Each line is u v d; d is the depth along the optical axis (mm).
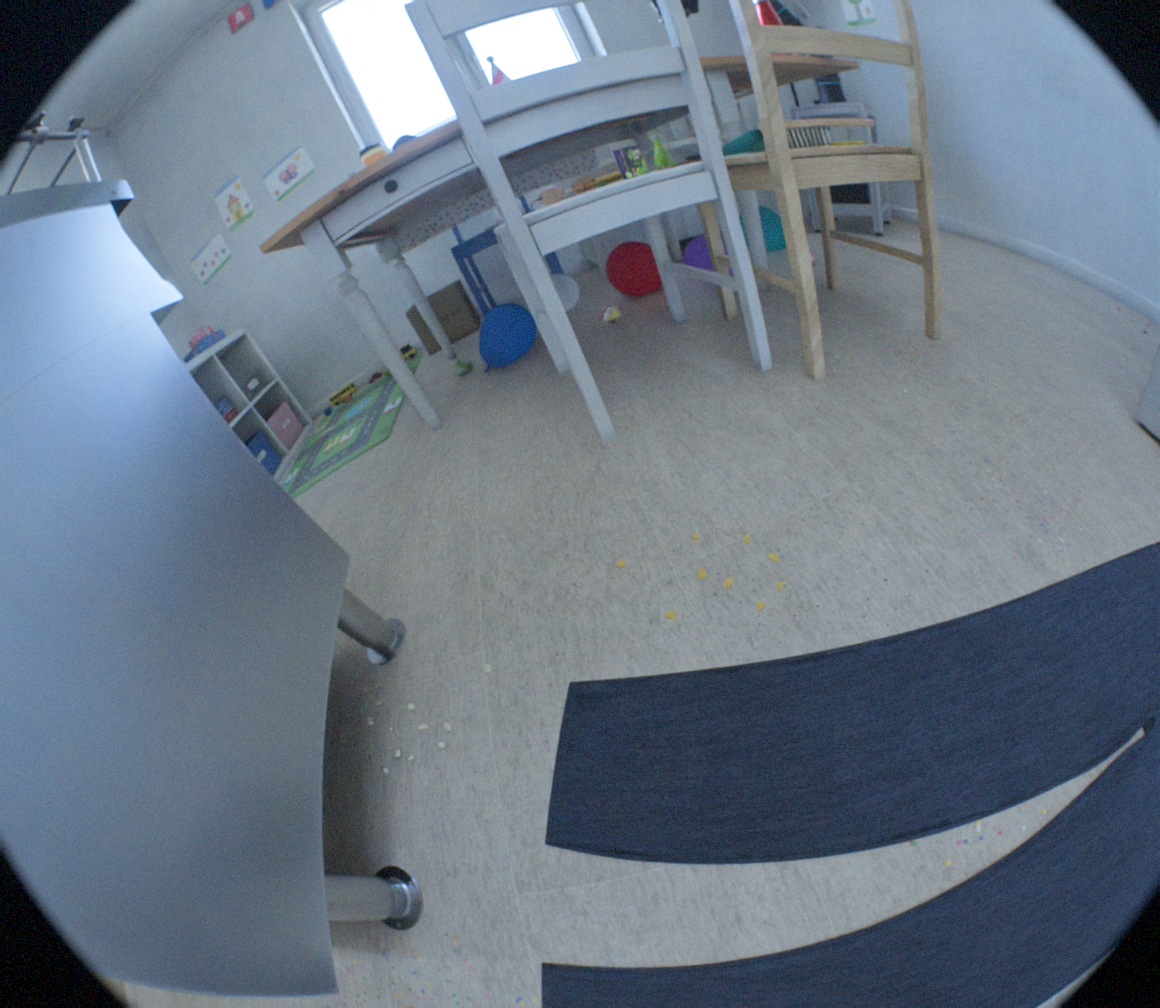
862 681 348
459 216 1394
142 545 220
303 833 244
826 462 576
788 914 217
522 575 642
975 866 158
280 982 96
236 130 933
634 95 664
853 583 433
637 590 548
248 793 217
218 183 1088
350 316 1900
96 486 176
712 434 717
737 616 468
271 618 364
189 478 304
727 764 349
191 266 1308
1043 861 108
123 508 205
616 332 1218
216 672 257
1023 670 254
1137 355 339
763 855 267
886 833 231
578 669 494
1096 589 236
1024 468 401
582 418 910
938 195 1111
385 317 1971
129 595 189
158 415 270
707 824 311
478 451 979
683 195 566
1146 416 251
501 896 306
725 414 745
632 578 565
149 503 240
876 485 511
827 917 199
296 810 255
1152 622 149
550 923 274
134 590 196
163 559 241
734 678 412
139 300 238
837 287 976
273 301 1673
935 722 280
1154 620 147
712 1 988
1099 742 140
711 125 472
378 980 220
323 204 623
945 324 706
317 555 499
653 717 414
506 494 810
